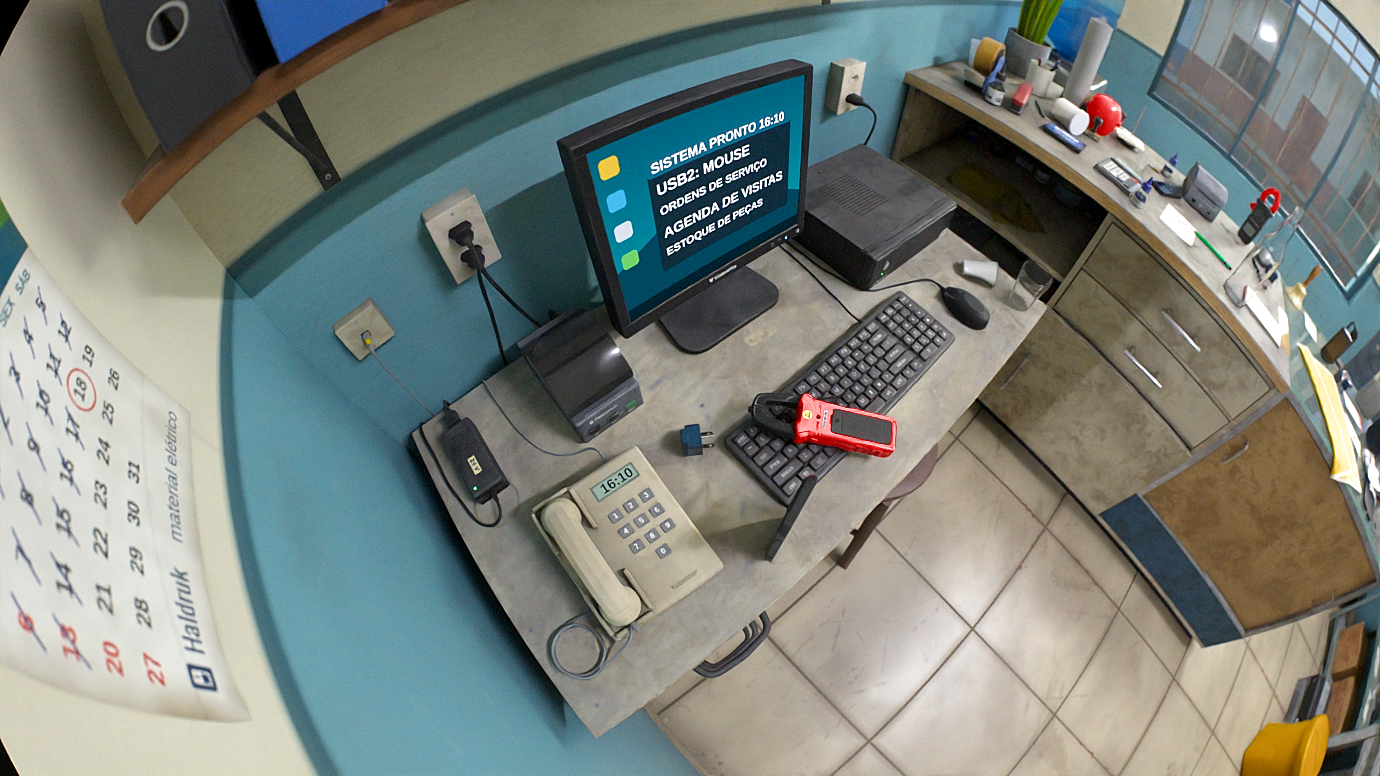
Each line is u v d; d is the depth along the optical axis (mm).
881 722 1089
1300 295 625
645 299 674
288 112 315
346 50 178
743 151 602
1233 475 745
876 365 745
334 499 412
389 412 713
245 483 263
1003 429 1532
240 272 382
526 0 415
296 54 156
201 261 305
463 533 633
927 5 827
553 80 526
